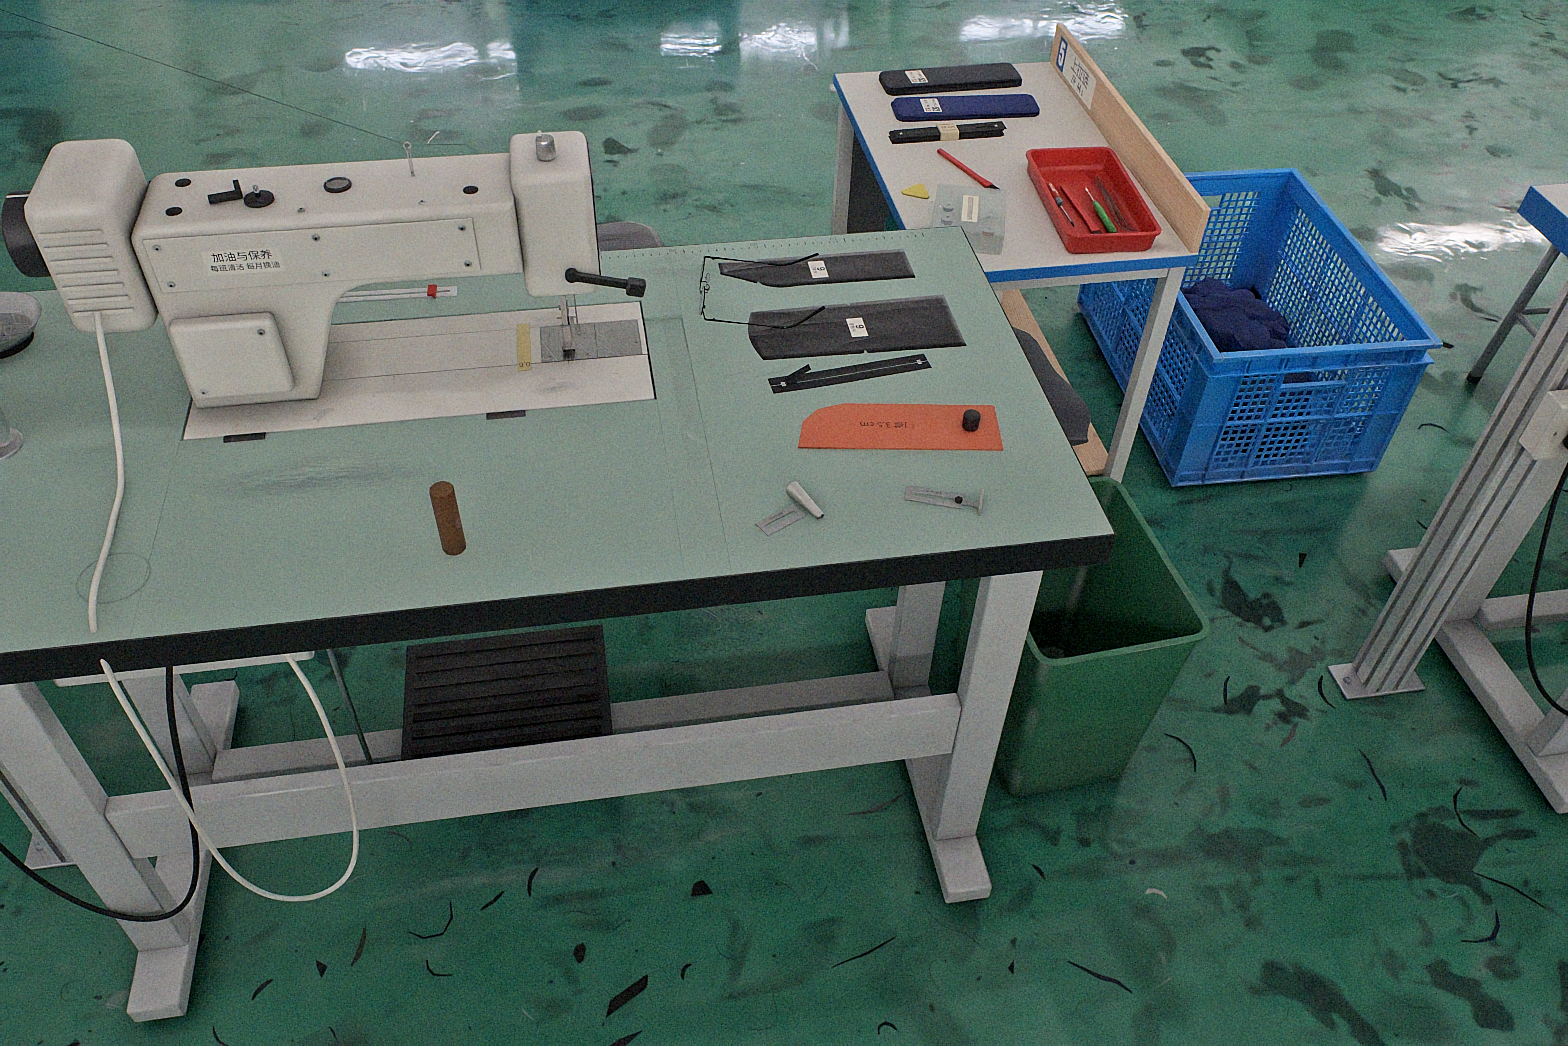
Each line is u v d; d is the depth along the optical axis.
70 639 1.071
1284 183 2.602
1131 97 3.498
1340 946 1.715
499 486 1.219
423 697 1.842
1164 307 1.835
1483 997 1.668
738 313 1.432
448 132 3.255
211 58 3.523
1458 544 1.775
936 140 1.977
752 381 1.345
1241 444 2.302
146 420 1.275
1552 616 2.061
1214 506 2.329
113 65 3.478
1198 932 1.724
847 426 1.291
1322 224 2.487
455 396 1.314
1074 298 2.796
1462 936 1.730
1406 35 3.840
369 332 1.389
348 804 1.469
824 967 1.674
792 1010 1.632
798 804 1.852
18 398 1.294
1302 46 3.765
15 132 3.200
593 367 1.355
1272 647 2.090
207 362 1.224
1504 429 1.658
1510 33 3.870
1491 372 2.642
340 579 1.128
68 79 3.412
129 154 1.179
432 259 1.206
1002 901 1.749
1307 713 1.995
